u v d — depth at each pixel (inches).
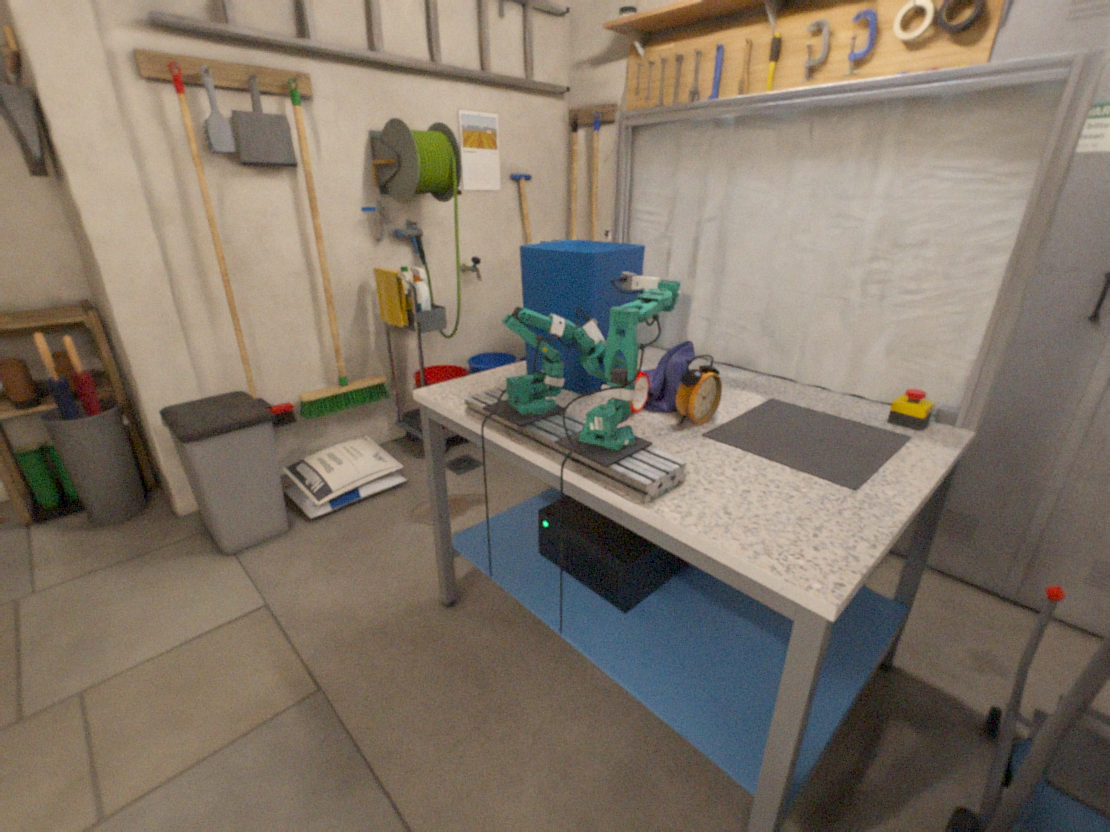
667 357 52.66
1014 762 46.23
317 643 61.44
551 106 116.58
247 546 77.48
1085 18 50.55
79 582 71.01
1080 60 36.63
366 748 49.93
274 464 76.35
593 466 39.20
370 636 62.40
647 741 50.59
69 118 64.84
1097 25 50.15
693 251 64.75
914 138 46.04
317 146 86.78
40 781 47.25
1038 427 61.08
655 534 35.84
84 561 75.01
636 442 40.60
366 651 60.38
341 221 92.45
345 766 48.39
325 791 46.40
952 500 69.34
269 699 54.75
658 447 43.88
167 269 77.27
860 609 54.10
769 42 85.18
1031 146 41.14
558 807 45.19
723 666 47.58
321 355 96.60
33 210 82.69
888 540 32.28
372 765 48.46
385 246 99.30
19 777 47.58
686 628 51.68
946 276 47.08
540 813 44.76
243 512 75.45
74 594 68.91
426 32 93.63
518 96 110.34
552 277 52.30
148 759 49.02
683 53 95.64
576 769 48.14
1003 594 67.97
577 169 122.12
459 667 58.37
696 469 40.43
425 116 97.80
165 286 75.99
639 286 46.39
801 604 28.57
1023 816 34.57
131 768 48.27
